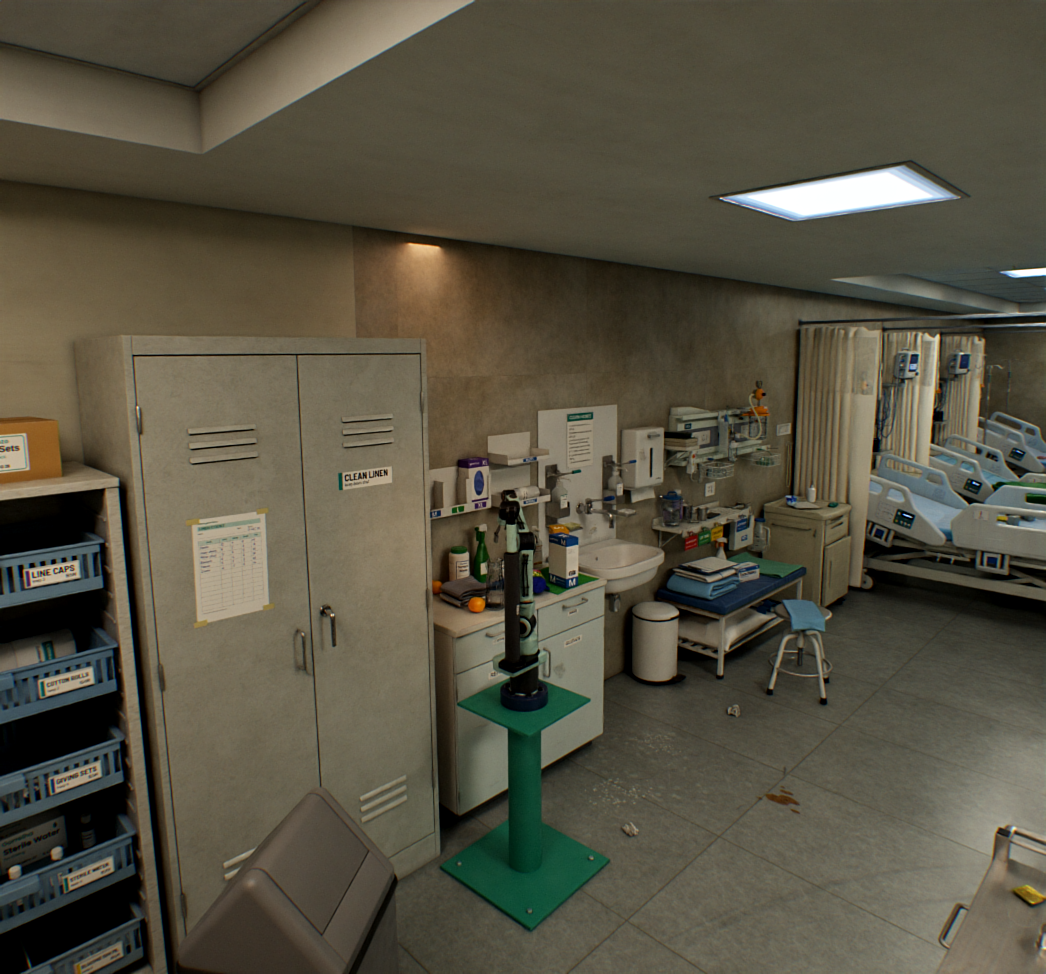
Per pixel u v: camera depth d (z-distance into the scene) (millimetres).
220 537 1981
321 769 2277
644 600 4360
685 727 3600
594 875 2560
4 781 1712
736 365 4886
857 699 3856
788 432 5529
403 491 2408
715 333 4658
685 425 4381
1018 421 8564
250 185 2084
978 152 1788
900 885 2472
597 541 3971
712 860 2626
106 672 1846
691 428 4435
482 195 2261
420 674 2530
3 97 1467
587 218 2651
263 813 2146
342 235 2714
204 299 2377
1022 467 7784
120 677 1908
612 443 3985
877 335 5108
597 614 3285
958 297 6942
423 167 1921
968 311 8214
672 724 3632
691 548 4237
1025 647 4490
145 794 1938
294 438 2112
